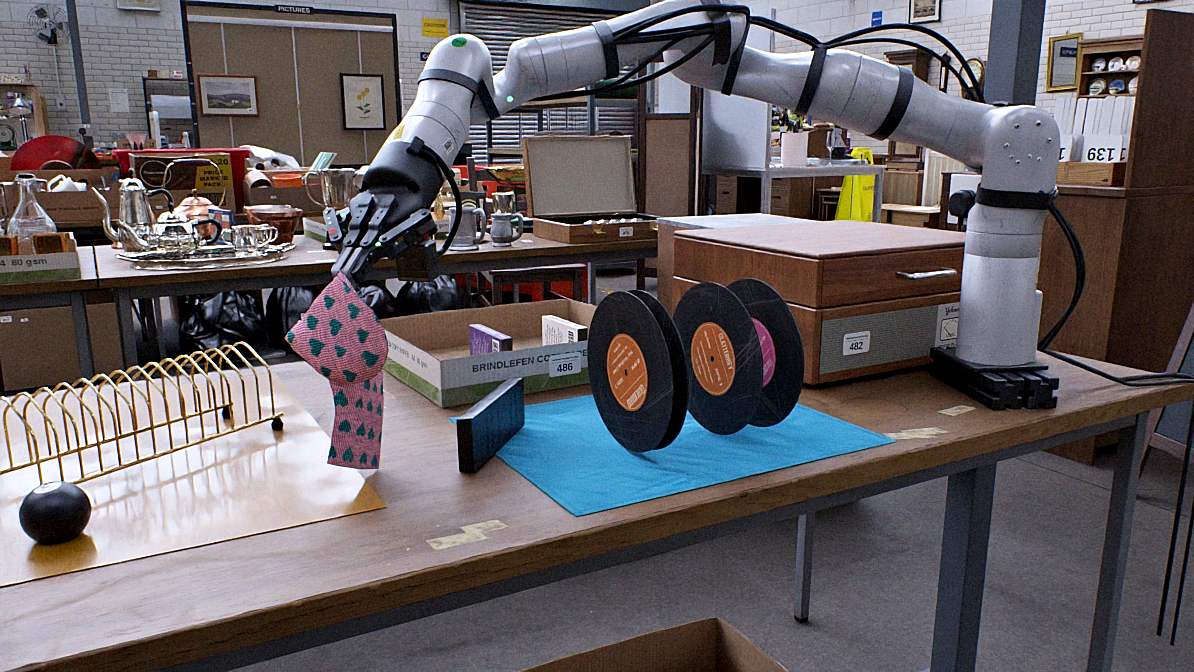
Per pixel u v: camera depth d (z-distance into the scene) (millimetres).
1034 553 2327
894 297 1259
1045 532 2449
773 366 1012
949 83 10860
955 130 1177
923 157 10778
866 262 1218
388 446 1010
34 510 751
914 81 1137
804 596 1980
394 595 710
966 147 1184
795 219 2825
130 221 2557
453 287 4769
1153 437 2641
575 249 2840
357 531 793
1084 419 1146
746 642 1536
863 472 957
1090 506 2620
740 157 5536
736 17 1100
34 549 757
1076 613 2035
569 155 3179
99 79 11379
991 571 2231
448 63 1020
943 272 1258
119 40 11402
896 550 2345
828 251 1199
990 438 1056
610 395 998
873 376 1299
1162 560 2288
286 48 7192
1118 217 2759
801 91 1137
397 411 1137
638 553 877
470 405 1162
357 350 845
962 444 1031
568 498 862
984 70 10287
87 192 3879
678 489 883
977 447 1047
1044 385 1136
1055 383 1137
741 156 5526
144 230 2575
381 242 876
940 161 8302
